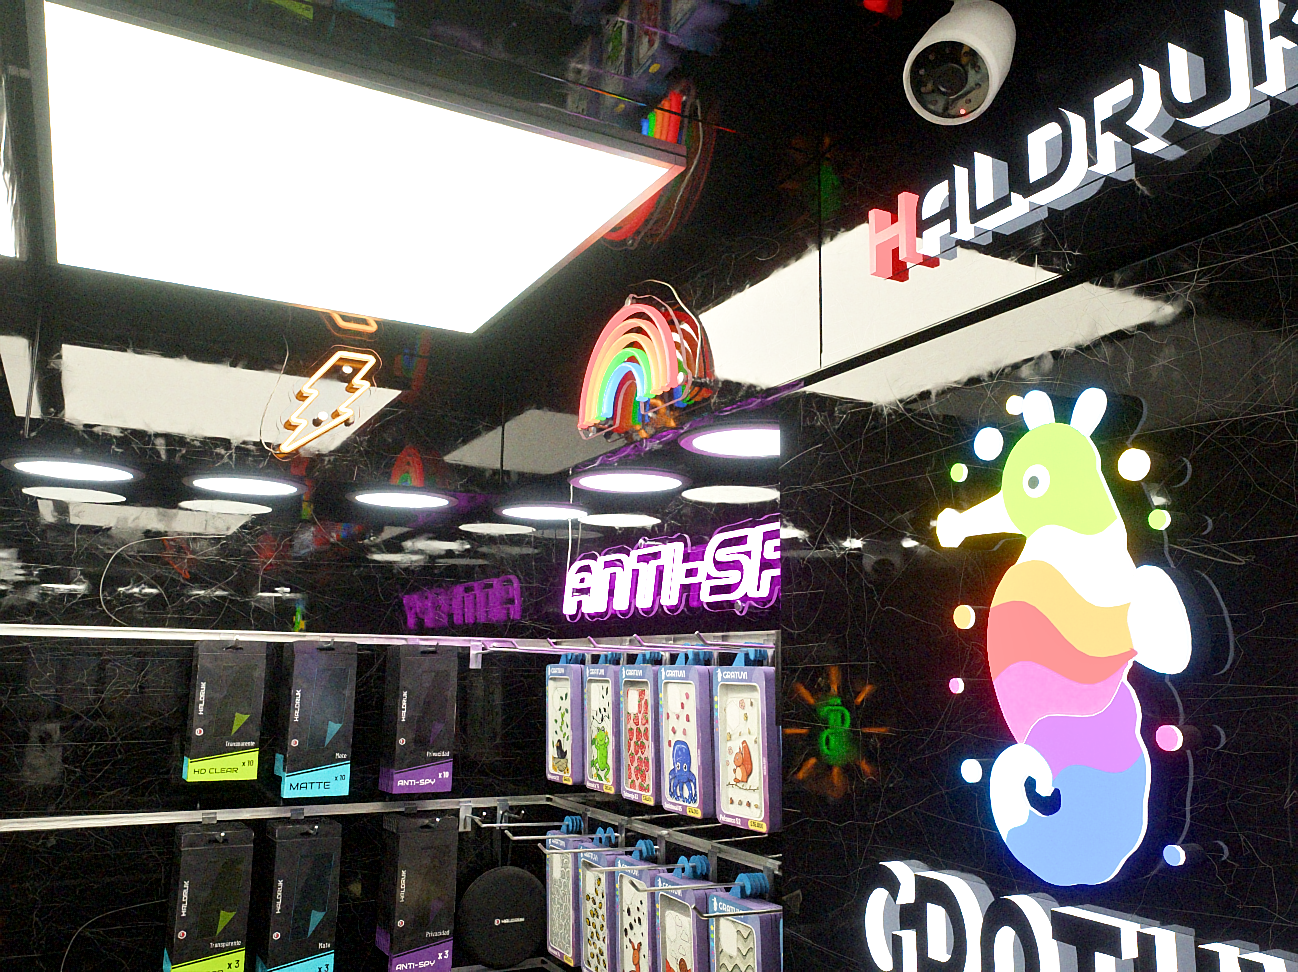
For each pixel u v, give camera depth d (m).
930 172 0.872
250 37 0.835
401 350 1.664
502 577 1.976
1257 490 0.601
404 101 0.909
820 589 0.950
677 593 1.554
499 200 1.099
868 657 0.884
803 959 0.923
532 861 1.926
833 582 0.934
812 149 1.003
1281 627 0.582
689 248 1.230
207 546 1.739
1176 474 0.647
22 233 1.072
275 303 1.456
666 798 1.468
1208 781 0.611
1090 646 0.665
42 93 0.904
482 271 1.298
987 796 0.756
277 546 1.792
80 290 1.417
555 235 1.186
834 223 0.983
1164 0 0.687
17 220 1.008
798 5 0.786
